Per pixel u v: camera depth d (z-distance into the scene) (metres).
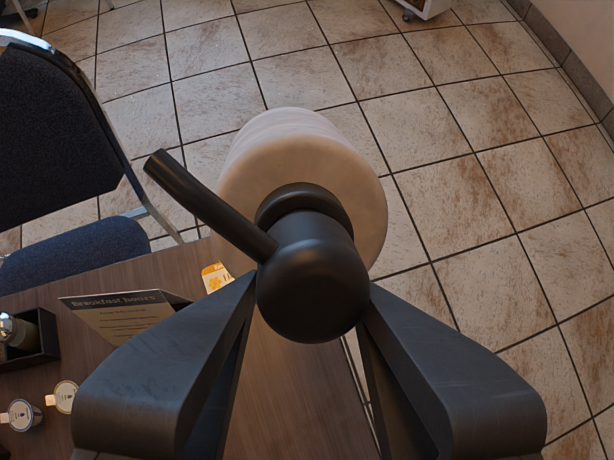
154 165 0.097
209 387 0.082
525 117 1.541
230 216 0.101
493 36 1.738
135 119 1.502
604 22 1.346
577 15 1.469
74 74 0.581
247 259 0.159
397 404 0.104
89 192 0.746
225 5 1.783
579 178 1.432
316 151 0.148
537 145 1.486
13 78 0.510
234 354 0.112
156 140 1.461
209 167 1.415
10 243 1.286
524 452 0.064
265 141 0.148
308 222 0.116
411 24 1.743
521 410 0.065
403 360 0.088
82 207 1.347
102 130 0.676
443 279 1.265
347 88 1.569
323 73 1.599
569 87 1.633
